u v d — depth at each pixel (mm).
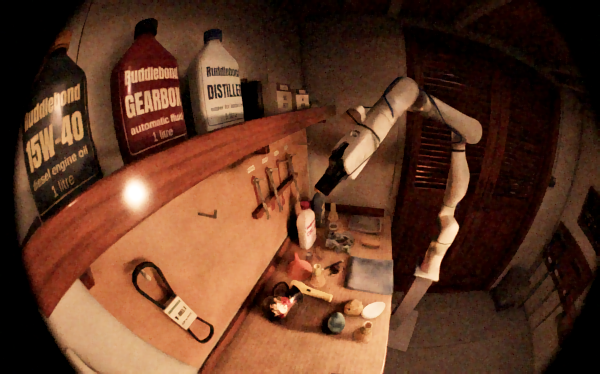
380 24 630
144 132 158
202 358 317
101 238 78
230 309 477
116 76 100
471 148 822
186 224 343
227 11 320
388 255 795
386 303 573
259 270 652
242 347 438
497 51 412
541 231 649
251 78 514
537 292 542
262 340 472
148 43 124
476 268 1144
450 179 565
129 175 108
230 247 493
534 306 495
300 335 494
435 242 670
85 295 91
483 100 665
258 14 444
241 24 392
